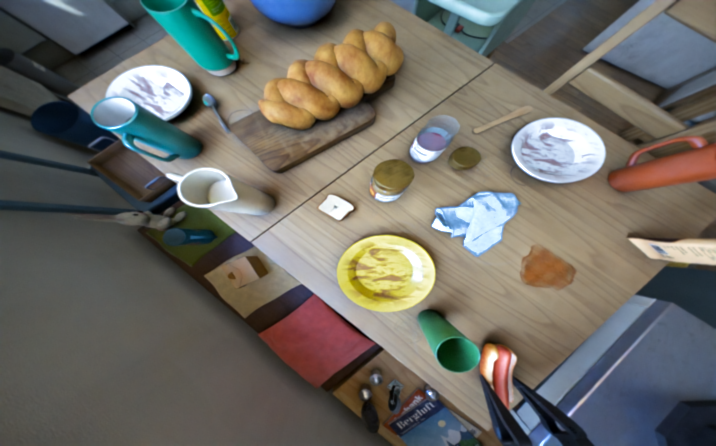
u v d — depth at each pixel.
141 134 0.243
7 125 0.659
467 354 0.210
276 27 0.354
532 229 0.298
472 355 0.204
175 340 0.414
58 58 1.187
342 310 0.284
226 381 0.409
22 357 0.270
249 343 0.526
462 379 0.269
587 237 0.296
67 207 0.467
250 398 0.410
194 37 0.271
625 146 0.316
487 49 0.539
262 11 0.312
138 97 0.331
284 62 0.343
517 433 0.184
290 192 0.310
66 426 0.246
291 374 0.527
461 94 0.332
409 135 0.322
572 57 1.185
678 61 1.032
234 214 0.305
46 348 0.291
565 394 0.268
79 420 0.256
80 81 1.190
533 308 0.282
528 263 0.291
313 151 0.302
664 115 0.356
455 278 0.289
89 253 0.458
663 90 1.149
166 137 0.265
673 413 0.246
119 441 0.262
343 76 0.244
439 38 0.348
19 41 1.045
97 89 0.339
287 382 0.498
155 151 0.321
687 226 0.297
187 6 0.244
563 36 1.207
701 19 0.269
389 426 0.515
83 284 0.395
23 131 0.685
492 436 0.515
